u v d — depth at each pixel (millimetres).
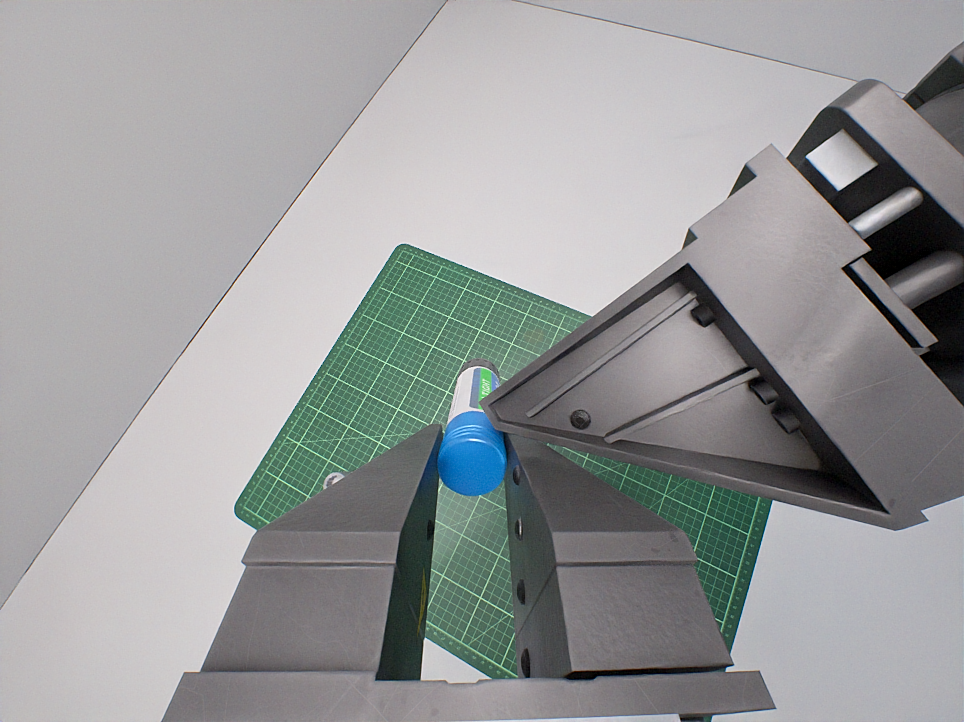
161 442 480
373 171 592
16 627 424
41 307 360
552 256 520
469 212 553
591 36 650
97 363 426
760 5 551
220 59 412
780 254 65
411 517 72
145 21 342
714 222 69
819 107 566
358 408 471
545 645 66
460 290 511
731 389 88
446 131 606
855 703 347
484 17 687
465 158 586
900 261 70
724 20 586
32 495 418
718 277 70
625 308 84
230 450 470
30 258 339
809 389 65
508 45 658
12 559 424
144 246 421
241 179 493
